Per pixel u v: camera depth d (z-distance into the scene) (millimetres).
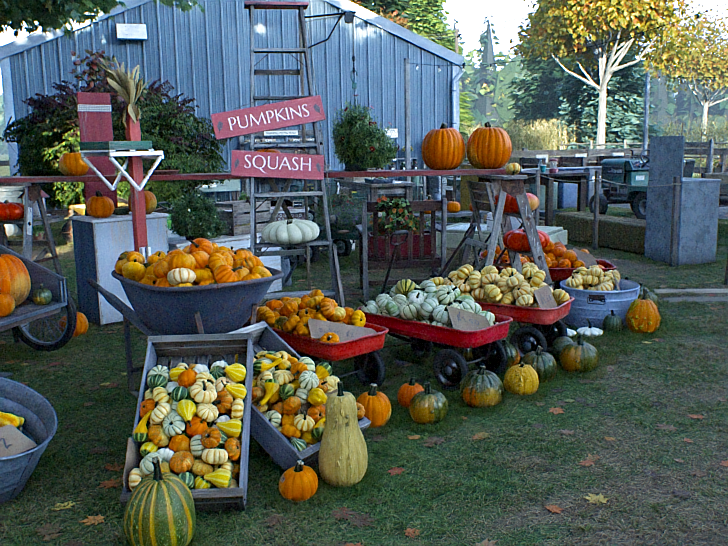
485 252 6210
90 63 5796
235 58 15172
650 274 7301
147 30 14601
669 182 7830
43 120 11320
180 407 2792
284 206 5844
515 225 7214
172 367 3149
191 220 5933
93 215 5577
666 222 7914
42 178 5429
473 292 4638
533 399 3812
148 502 2368
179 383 2922
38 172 11929
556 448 3221
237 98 15300
